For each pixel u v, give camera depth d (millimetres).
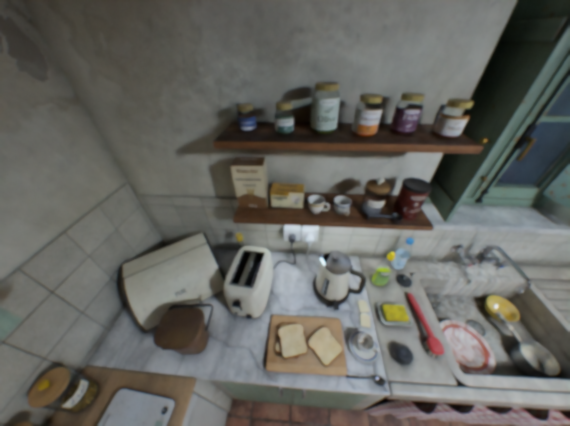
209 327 865
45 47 614
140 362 769
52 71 635
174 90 680
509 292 1061
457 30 535
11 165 554
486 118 648
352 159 793
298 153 795
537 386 694
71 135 700
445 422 1232
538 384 698
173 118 741
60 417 648
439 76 604
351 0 515
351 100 664
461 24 527
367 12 527
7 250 551
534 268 1066
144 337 836
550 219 968
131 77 663
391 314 861
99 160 803
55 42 613
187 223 1080
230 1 532
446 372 733
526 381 706
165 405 661
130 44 605
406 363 752
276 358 762
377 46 571
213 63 624
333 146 564
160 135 786
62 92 666
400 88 632
